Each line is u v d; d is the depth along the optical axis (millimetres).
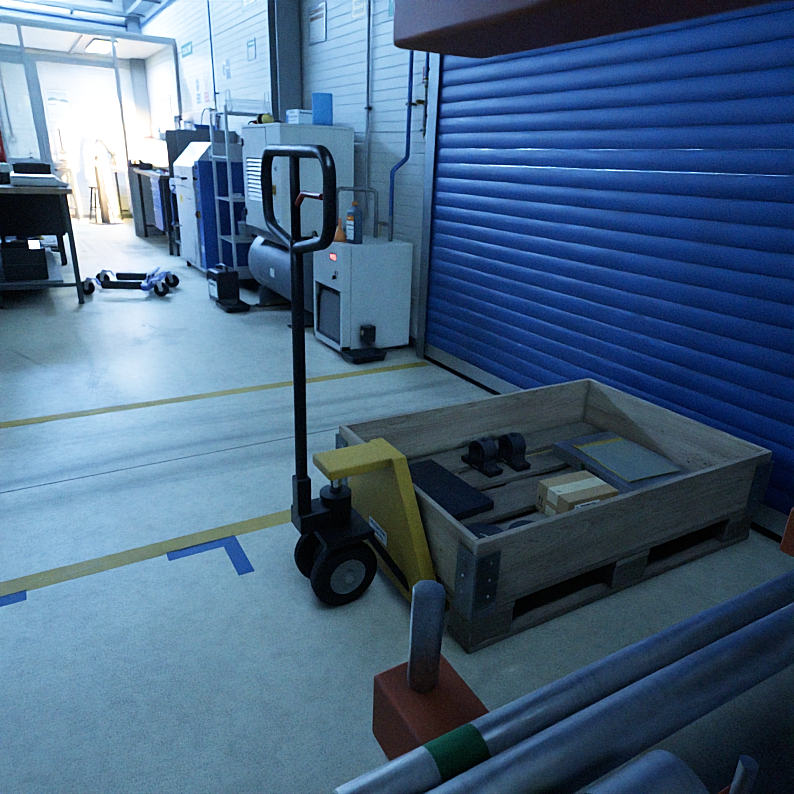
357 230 3786
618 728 335
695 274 2286
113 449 2667
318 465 1699
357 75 4358
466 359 3607
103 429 2851
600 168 2587
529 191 2959
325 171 1225
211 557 1983
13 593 1803
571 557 1715
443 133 3486
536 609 1773
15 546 2011
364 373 3705
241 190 6017
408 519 1693
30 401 3131
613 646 1682
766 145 2016
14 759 1329
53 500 2273
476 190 3299
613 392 2586
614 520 1758
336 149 4315
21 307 4886
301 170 4244
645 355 2531
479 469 2274
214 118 7314
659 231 2388
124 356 3849
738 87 2065
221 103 7155
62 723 1410
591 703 360
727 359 2236
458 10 229
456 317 3633
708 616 424
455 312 3632
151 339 4210
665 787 292
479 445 2250
